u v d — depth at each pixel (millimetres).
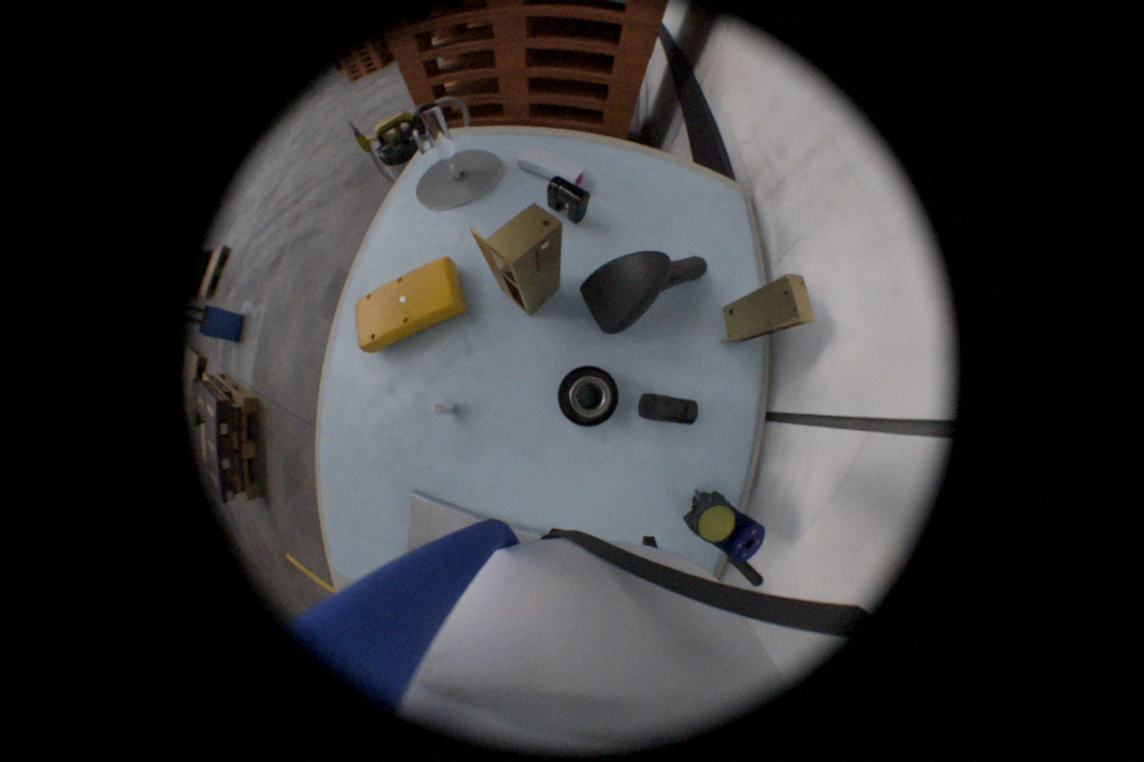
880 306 108
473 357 234
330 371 218
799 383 217
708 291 260
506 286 204
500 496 221
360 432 215
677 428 240
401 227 243
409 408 223
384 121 459
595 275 204
